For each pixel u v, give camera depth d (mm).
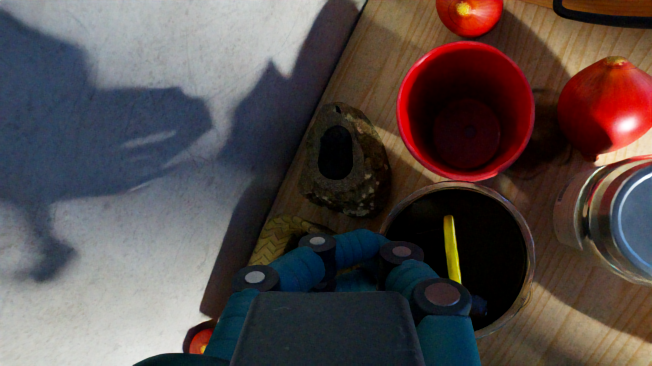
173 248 288
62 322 203
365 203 303
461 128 285
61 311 199
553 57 250
